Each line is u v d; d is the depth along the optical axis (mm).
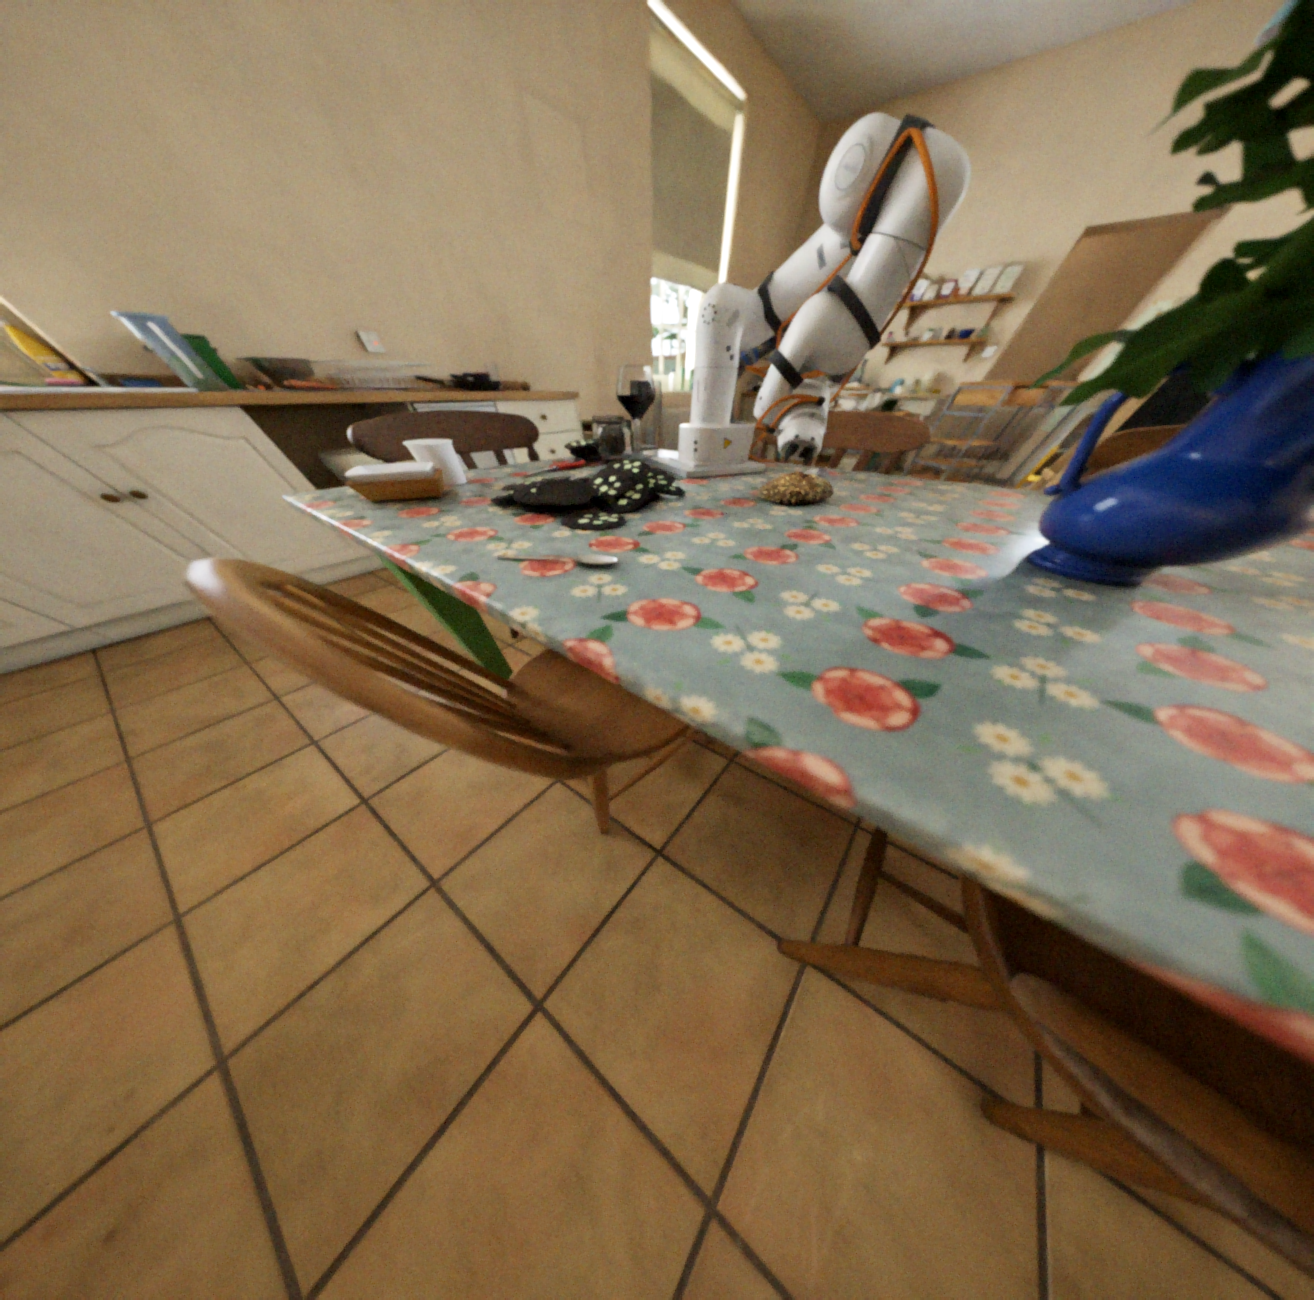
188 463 1151
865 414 784
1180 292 2477
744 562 328
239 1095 466
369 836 736
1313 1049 94
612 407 2826
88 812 775
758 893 655
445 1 1273
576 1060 491
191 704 1039
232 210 1204
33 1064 487
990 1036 511
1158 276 2963
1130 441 591
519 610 256
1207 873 118
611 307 2357
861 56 2196
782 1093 469
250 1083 474
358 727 971
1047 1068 487
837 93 2472
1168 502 230
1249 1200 205
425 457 537
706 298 486
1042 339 3512
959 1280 371
